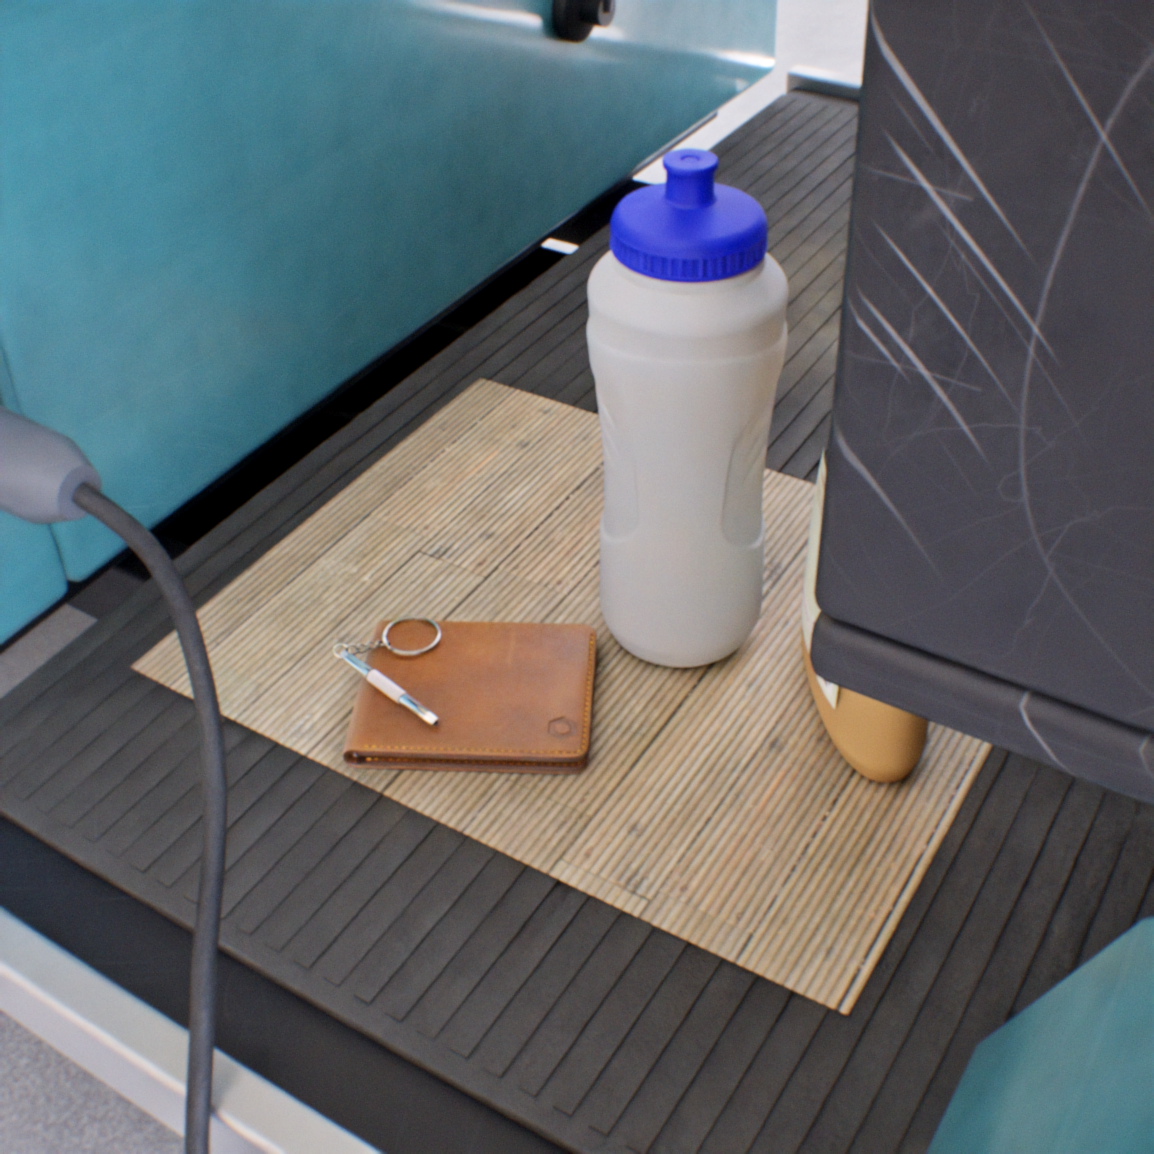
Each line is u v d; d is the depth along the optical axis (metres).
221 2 0.717
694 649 0.686
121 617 0.752
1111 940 0.574
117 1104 0.852
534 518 0.806
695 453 0.613
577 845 0.622
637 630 0.687
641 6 1.085
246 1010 0.570
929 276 0.186
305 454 1.024
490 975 0.574
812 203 1.119
